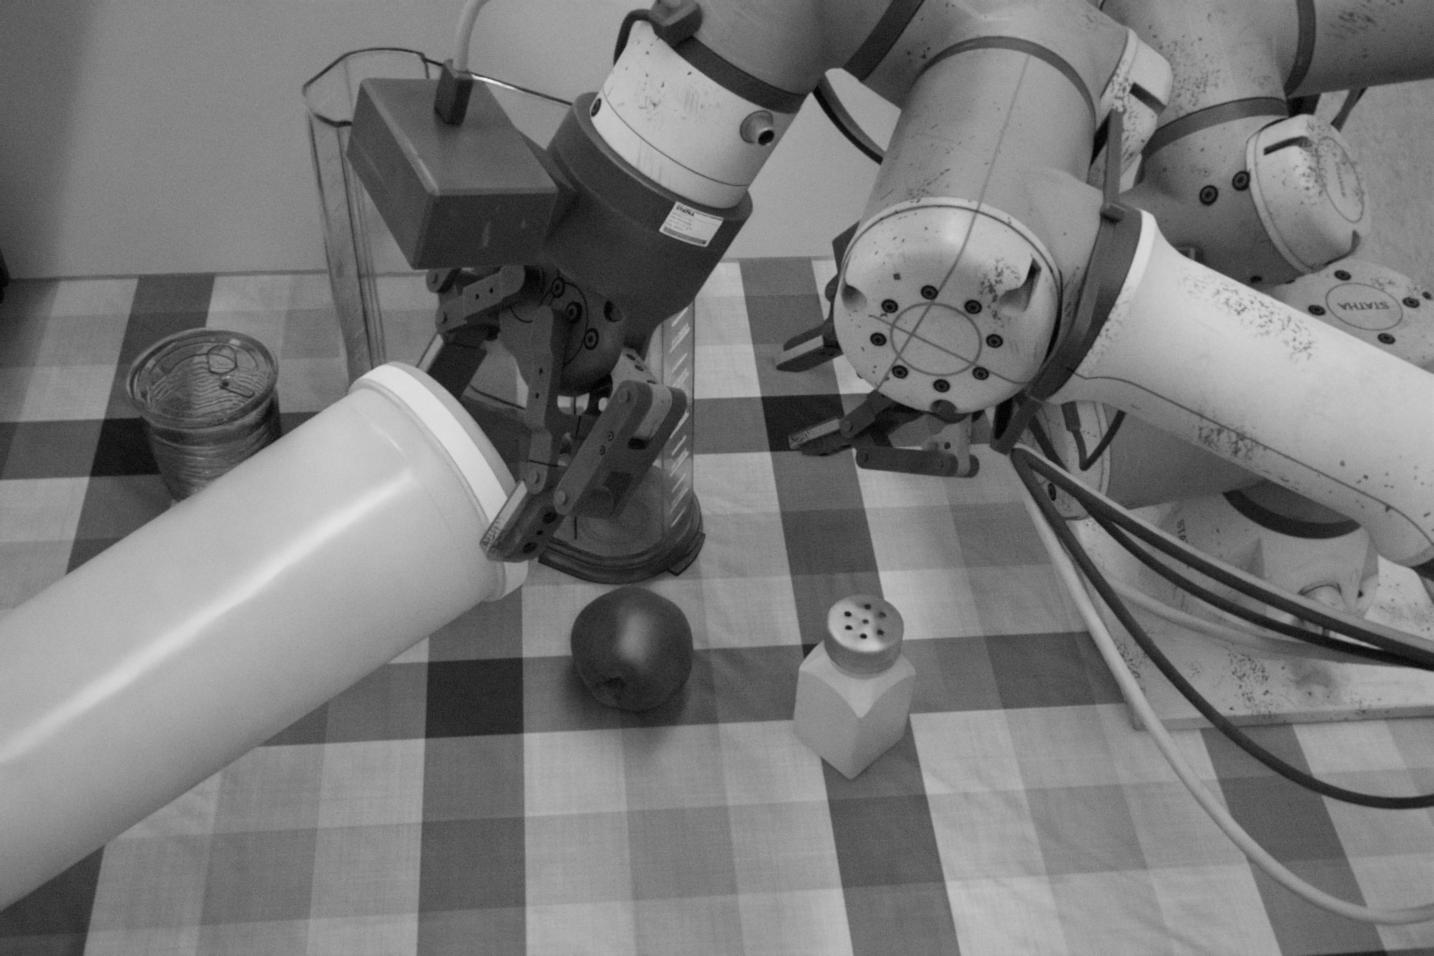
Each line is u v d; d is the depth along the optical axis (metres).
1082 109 0.521
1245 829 0.883
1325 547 0.909
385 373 0.664
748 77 0.553
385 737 0.907
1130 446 0.814
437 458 0.640
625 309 0.593
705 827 0.873
